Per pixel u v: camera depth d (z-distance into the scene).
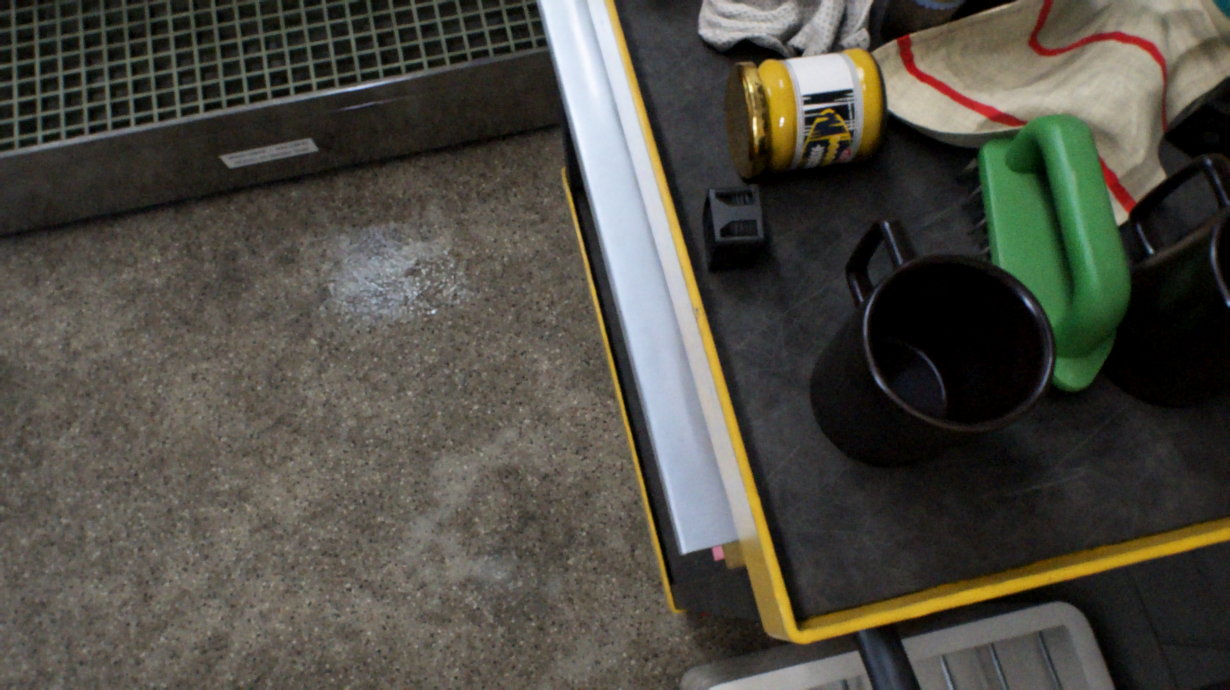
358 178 1.528
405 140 1.463
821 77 0.454
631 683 1.260
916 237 0.498
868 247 0.431
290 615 1.295
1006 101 0.498
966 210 0.504
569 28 0.568
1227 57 0.504
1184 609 0.837
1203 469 0.454
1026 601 1.153
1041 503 0.450
